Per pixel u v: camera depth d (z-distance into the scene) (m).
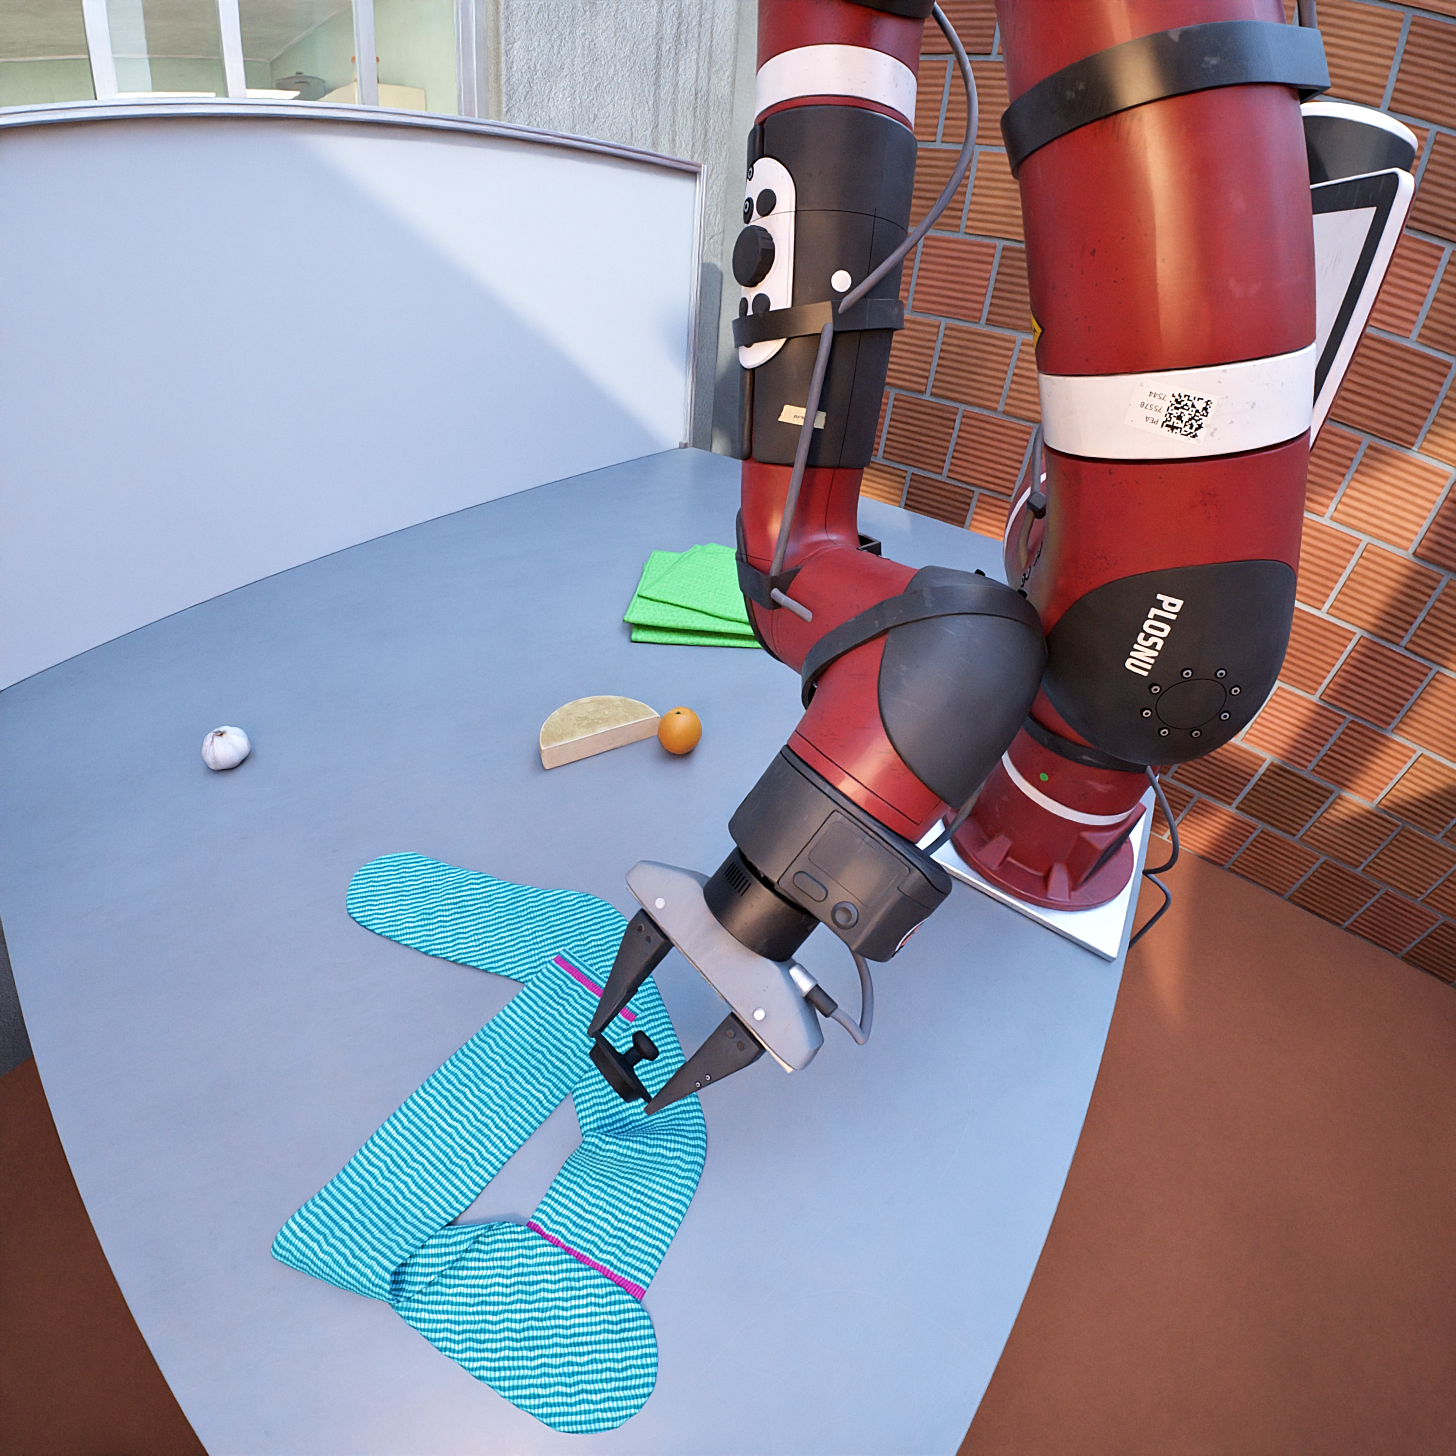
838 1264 0.312
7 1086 0.866
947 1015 0.447
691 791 0.623
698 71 1.267
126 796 0.542
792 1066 0.266
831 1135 0.375
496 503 1.231
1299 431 0.172
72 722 0.618
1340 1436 0.552
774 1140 0.371
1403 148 0.200
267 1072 0.366
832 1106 0.391
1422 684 1.089
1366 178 0.190
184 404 0.719
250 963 0.428
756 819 0.281
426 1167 0.334
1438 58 0.574
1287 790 1.399
